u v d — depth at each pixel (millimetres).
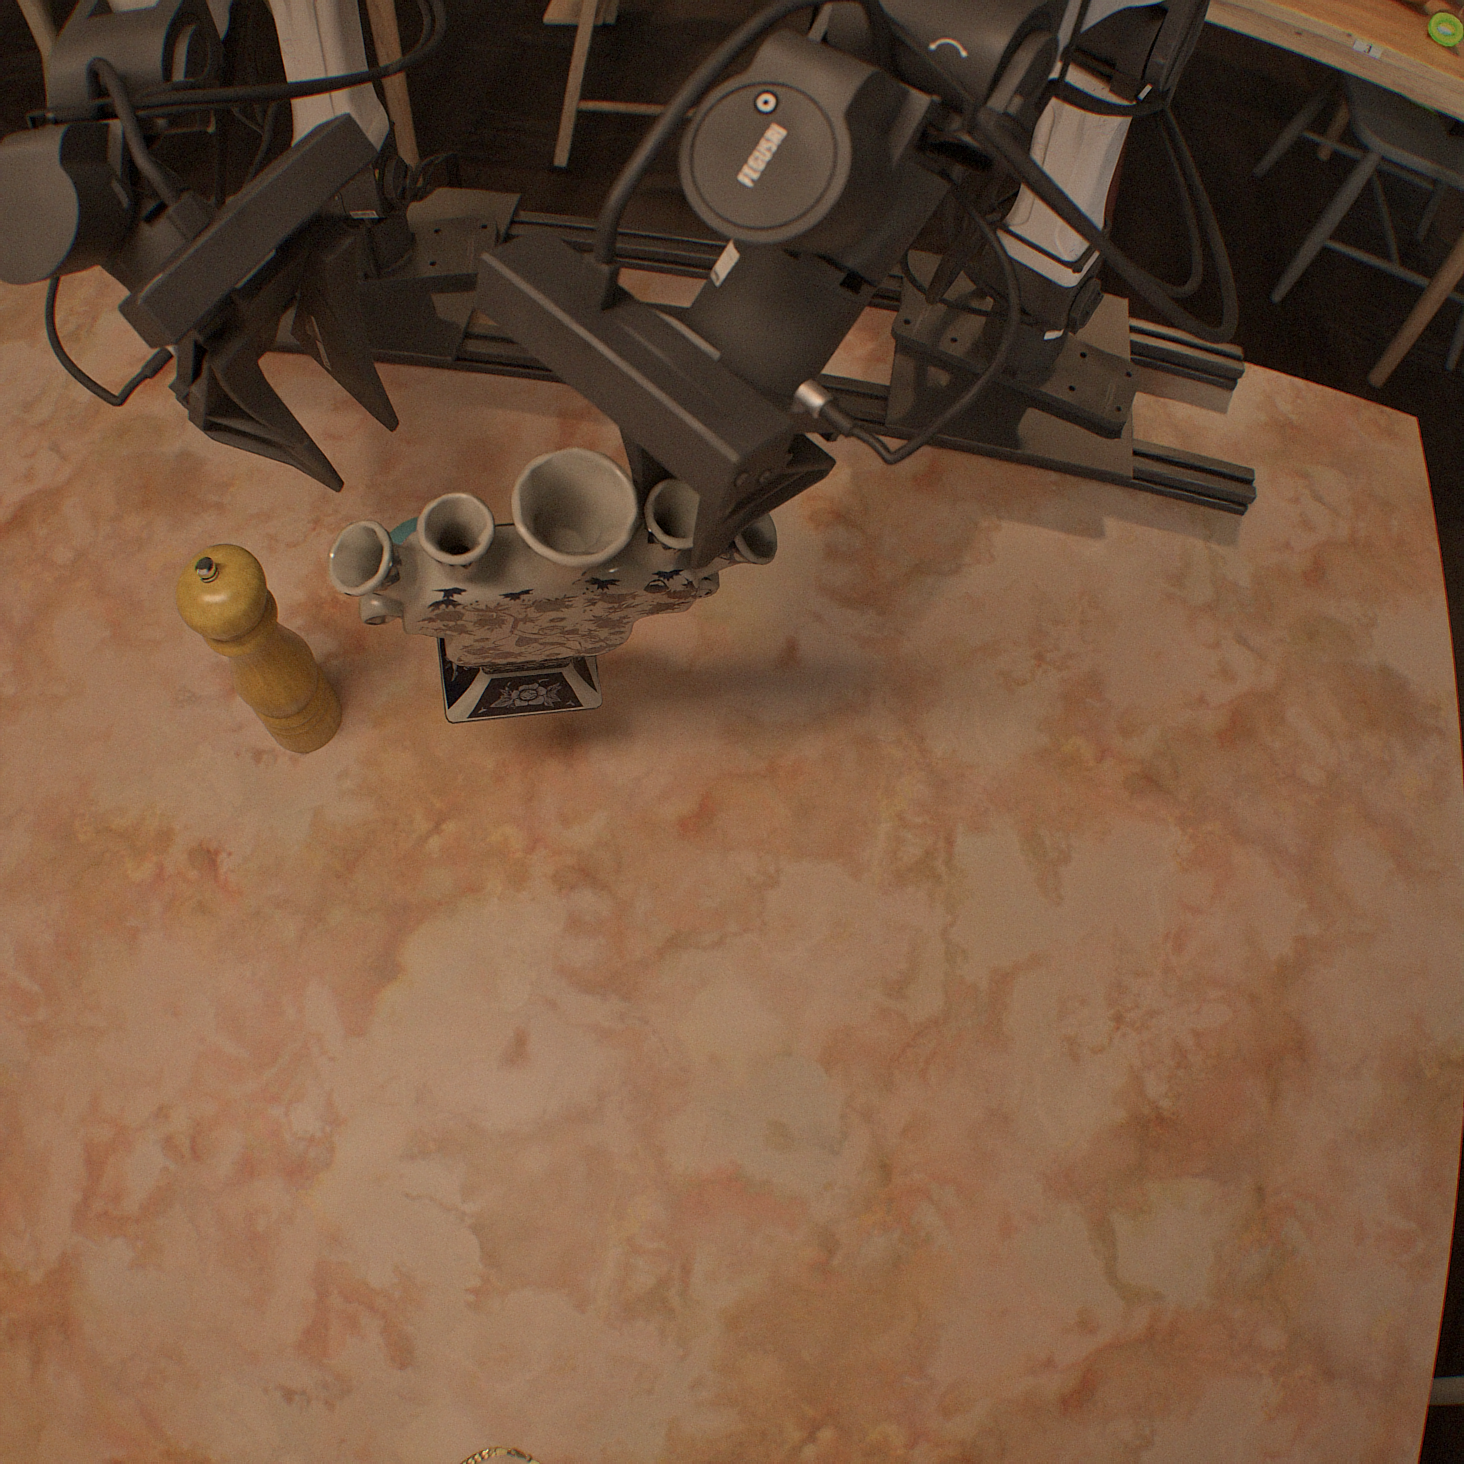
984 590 867
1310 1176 715
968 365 895
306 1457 621
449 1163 701
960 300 914
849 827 795
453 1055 726
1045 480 907
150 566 844
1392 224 2114
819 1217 700
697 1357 664
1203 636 863
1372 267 2046
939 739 821
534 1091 721
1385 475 938
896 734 821
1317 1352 668
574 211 1944
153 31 418
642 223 1938
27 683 804
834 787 804
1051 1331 676
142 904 749
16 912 739
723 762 807
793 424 371
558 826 785
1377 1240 698
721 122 336
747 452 359
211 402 508
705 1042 738
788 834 791
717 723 818
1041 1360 669
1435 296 1652
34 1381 618
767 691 828
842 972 758
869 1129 722
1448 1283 1338
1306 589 886
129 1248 662
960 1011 752
